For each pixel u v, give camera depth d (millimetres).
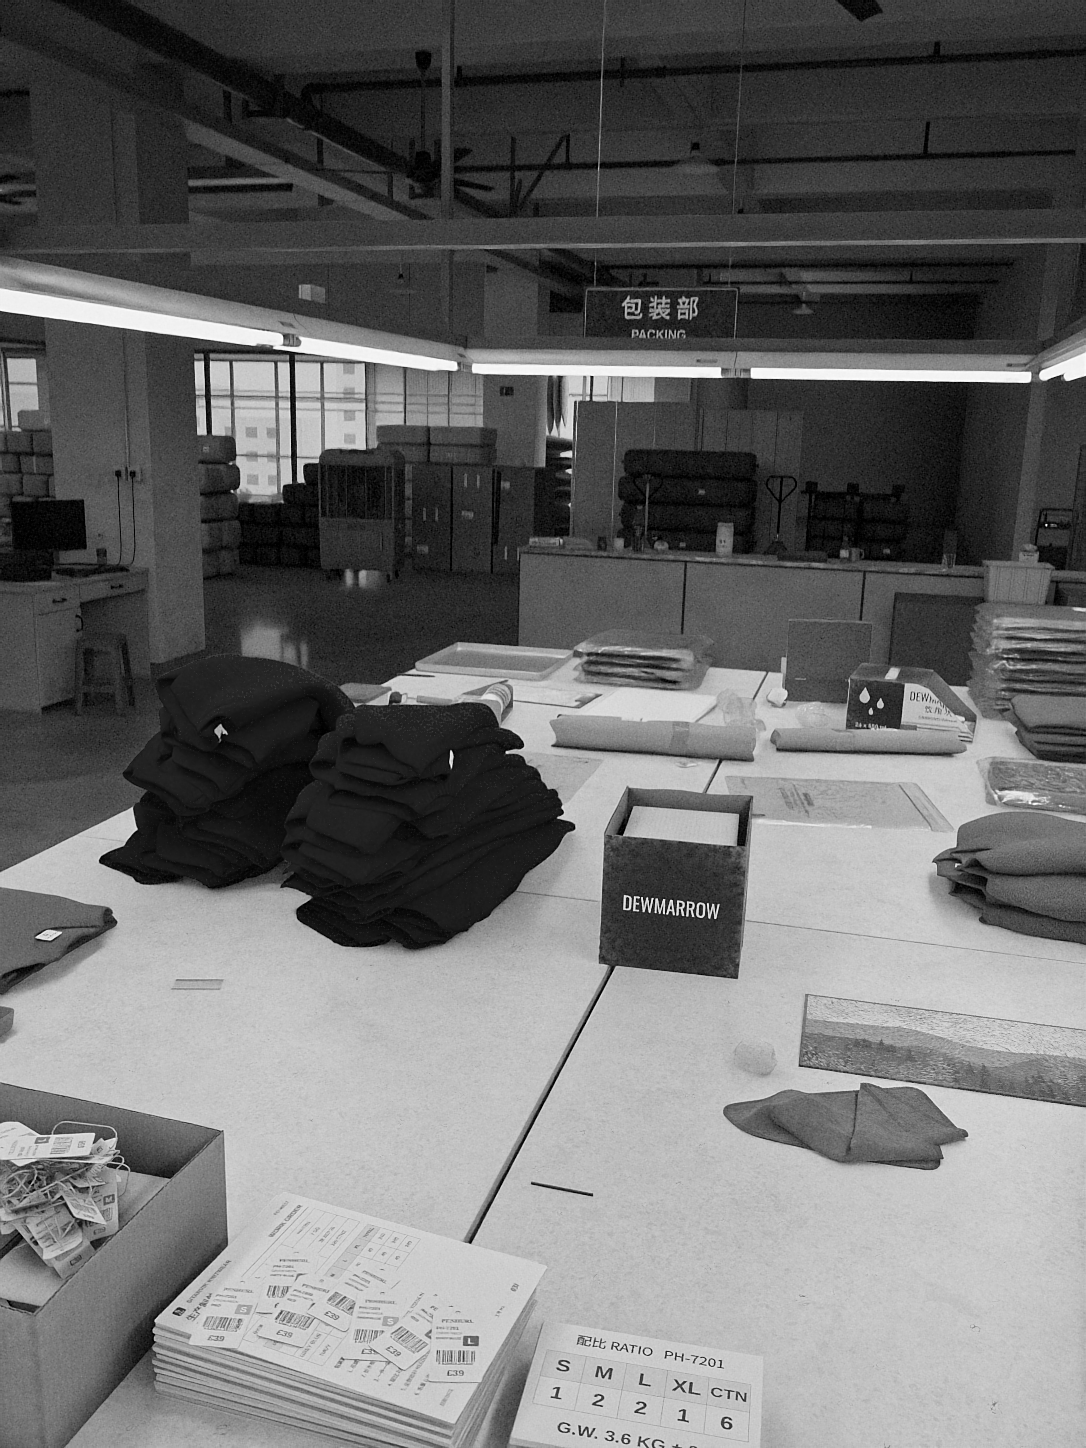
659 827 2126
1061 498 15051
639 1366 1110
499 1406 1119
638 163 10627
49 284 2034
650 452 15942
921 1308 1259
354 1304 1132
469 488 14651
